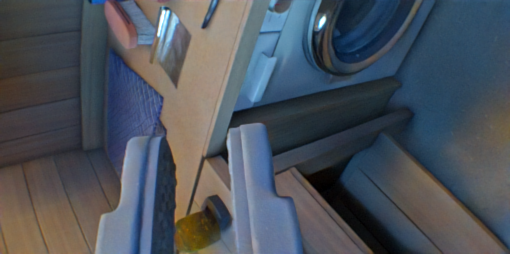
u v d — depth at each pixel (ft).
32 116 3.807
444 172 4.094
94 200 4.115
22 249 3.297
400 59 4.124
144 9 2.817
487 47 3.377
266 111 3.000
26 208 3.684
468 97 3.679
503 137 3.429
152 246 0.251
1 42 3.000
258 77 2.563
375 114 4.514
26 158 4.126
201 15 2.177
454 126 3.886
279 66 2.744
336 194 4.590
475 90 3.595
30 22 3.086
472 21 3.440
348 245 2.422
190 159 2.698
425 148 4.249
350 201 4.332
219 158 2.566
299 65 2.899
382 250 4.070
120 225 0.259
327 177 5.051
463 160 3.866
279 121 3.032
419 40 4.007
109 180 4.423
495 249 2.938
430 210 3.475
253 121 2.846
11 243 3.293
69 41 3.524
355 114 4.076
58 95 3.876
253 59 2.482
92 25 3.507
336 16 2.474
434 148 4.149
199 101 2.408
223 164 2.532
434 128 4.100
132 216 0.264
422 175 3.486
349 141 3.393
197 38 2.266
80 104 4.153
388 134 3.798
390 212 3.888
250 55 2.074
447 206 3.310
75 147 4.574
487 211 3.704
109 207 4.114
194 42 2.304
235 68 2.073
